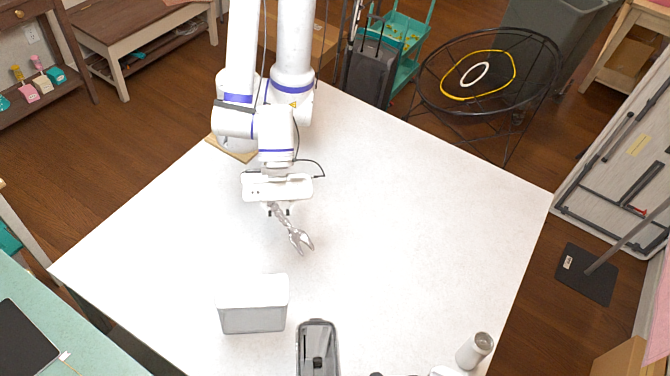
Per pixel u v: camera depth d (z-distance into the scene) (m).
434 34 3.854
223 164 1.766
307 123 1.673
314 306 1.448
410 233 1.662
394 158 1.886
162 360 1.783
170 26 2.958
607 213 2.598
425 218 1.712
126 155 2.691
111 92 3.002
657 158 2.297
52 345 1.207
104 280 1.426
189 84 3.133
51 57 2.835
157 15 2.800
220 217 1.615
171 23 2.952
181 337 1.344
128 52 2.779
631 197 2.462
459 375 1.216
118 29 2.672
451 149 1.955
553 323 2.323
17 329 1.222
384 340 1.405
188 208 1.624
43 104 2.608
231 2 1.286
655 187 2.379
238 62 1.310
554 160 3.064
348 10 3.939
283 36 1.461
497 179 1.876
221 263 1.505
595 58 3.896
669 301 1.460
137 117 2.889
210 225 1.591
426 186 1.810
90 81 2.785
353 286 1.506
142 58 3.007
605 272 2.546
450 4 4.193
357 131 1.960
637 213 2.476
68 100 2.915
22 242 1.837
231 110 1.345
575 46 2.955
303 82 1.563
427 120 3.173
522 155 3.060
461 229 1.699
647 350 1.420
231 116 1.344
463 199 1.790
